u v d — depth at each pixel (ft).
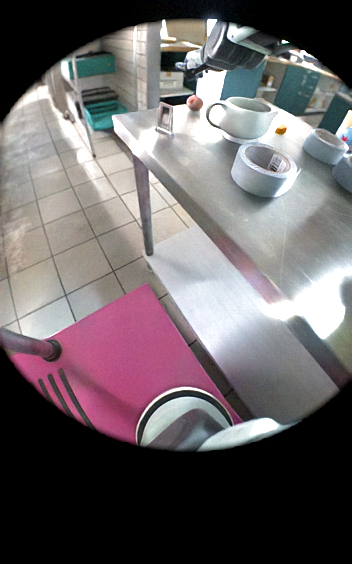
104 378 1.190
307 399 2.205
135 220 4.592
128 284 3.653
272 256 0.853
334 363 0.638
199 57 1.114
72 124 7.076
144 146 1.256
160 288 3.685
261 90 7.544
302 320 0.709
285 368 2.458
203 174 1.146
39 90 9.770
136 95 5.206
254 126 1.278
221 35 0.730
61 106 6.701
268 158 1.200
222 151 1.333
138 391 1.173
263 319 2.852
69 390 1.097
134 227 4.459
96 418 1.026
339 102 4.485
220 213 0.972
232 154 1.325
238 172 1.084
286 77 7.517
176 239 3.532
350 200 1.208
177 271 3.158
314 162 1.442
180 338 1.413
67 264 3.721
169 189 1.195
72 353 1.248
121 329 1.397
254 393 2.246
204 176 1.136
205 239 3.611
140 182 1.959
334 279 0.818
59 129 6.777
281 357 2.544
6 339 0.739
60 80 5.941
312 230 0.983
